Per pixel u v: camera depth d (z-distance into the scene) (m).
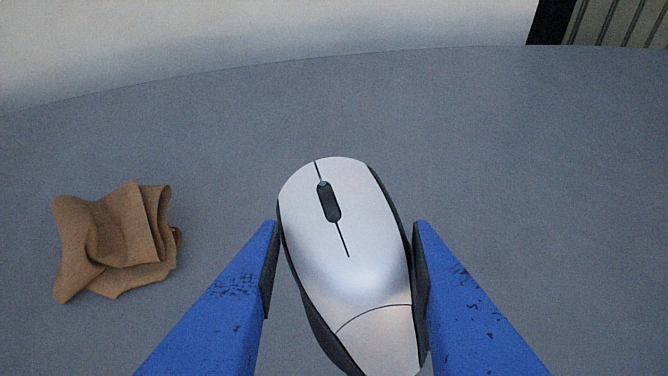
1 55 0.662
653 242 0.483
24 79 0.718
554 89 0.647
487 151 0.562
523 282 0.453
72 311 0.418
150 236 0.429
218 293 0.135
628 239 0.485
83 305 0.423
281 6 0.745
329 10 0.770
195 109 0.597
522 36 0.887
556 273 0.459
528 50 0.706
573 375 0.390
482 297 0.132
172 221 0.489
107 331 0.408
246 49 0.803
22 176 0.523
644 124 0.614
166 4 0.690
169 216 0.493
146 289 0.439
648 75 0.699
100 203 0.466
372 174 0.185
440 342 0.120
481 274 0.459
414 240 0.169
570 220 0.501
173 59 0.783
